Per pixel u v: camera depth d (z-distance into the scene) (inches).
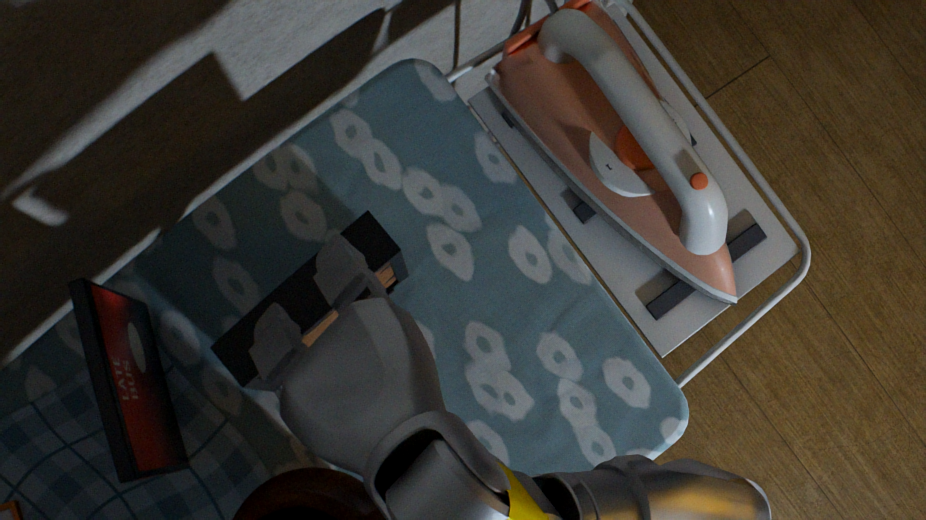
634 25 70.83
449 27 41.36
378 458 20.70
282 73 33.18
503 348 34.71
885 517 75.17
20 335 34.91
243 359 27.42
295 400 22.09
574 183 35.76
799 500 73.53
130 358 27.90
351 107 33.39
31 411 30.42
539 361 35.02
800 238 38.13
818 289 74.06
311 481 29.03
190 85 28.63
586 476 23.65
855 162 74.90
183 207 37.32
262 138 37.32
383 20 35.51
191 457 31.93
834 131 74.52
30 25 19.55
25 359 30.41
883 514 75.13
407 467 22.08
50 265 31.84
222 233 32.26
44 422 30.54
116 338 26.90
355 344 22.01
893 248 75.57
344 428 21.45
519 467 34.81
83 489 30.91
